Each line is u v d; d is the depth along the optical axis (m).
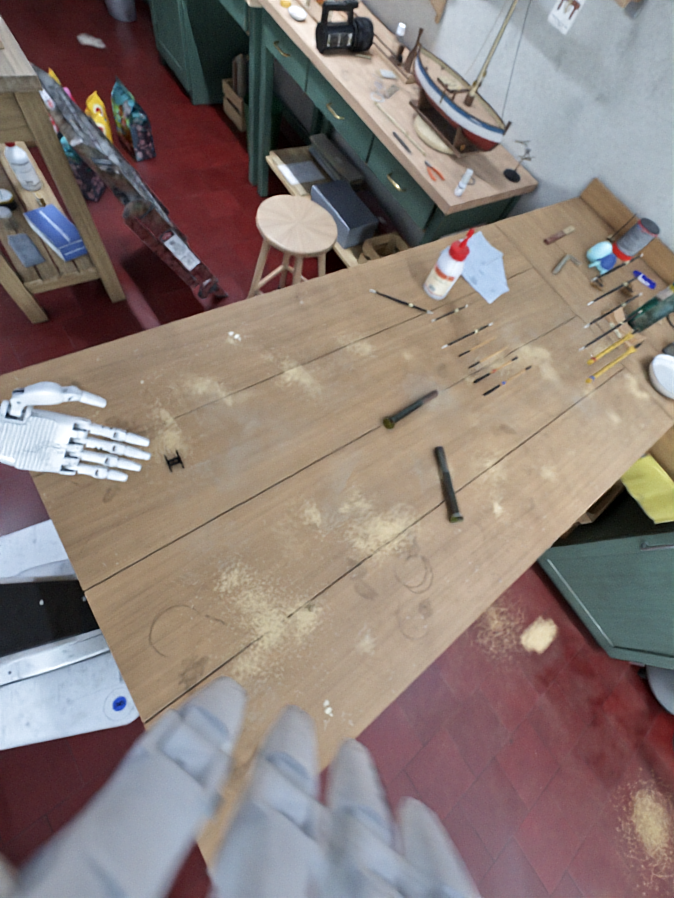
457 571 0.612
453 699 1.324
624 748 1.406
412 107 1.252
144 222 1.205
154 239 1.273
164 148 2.051
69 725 0.773
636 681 1.522
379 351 0.754
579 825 1.268
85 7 2.374
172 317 1.647
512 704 1.367
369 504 0.619
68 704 0.785
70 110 1.117
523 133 1.291
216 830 0.420
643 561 1.145
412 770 1.210
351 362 0.725
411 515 0.630
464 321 0.852
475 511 0.664
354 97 1.233
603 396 0.870
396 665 0.533
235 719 0.074
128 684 0.451
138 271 1.696
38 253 1.371
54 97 1.146
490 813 1.217
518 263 0.993
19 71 0.893
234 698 0.080
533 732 1.347
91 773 1.022
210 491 0.563
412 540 0.613
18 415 0.416
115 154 1.364
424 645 0.553
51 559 0.877
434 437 0.705
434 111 1.260
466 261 0.924
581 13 1.045
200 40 2.025
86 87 2.086
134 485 0.540
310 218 1.361
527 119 1.263
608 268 1.056
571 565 1.399
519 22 1.164
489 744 1.296
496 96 1.308
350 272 0.822
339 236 1.747
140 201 1.148
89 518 0.509
